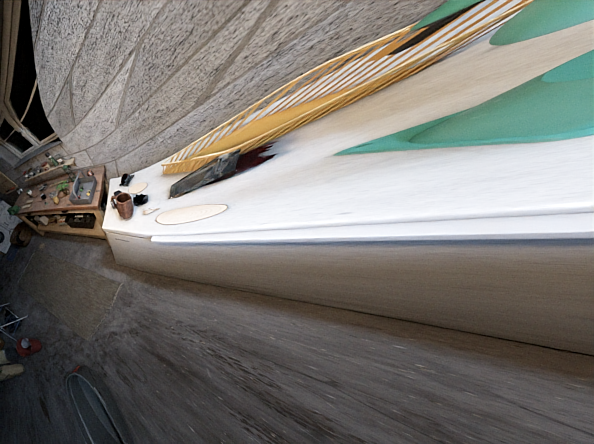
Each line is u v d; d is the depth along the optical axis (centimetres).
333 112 42.3
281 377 61.3
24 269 257.5
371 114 39.8
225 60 53.4
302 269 47.0
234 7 49.7
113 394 78.1
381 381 58.2
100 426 77.6
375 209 33.7
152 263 70.0
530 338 53.7
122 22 51.7
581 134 32.3
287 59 54.0
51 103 66.5
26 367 142.8
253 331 64.5
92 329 112.1
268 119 46.7
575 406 54.4
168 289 77.0
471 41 38.8
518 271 39.0
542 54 36.8
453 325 55.6
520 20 27.2
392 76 39.2
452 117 35.2
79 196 99.4
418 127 36.7
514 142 33.4
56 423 95.5
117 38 52.9
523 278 40.1
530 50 37.4
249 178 41.5
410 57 40.5
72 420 89.1
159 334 73.0
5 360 162.4
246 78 55.4
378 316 60.8
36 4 56.0
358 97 40.7
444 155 34.6
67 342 126.8
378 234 33.3
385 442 56.8
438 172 33.9
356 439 57.6
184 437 66.5
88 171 95.2
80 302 142.4
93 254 156.3
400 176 34.7
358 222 33.9
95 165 94.7
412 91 39.5
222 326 66.6
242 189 40.9
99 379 81.4
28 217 280.7
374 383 58.3
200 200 43.4
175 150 66.7
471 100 36.6
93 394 83.5
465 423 55.6
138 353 75.4
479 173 32.9
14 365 143.8
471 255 37.5
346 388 58.9
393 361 58.6
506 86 36.3
